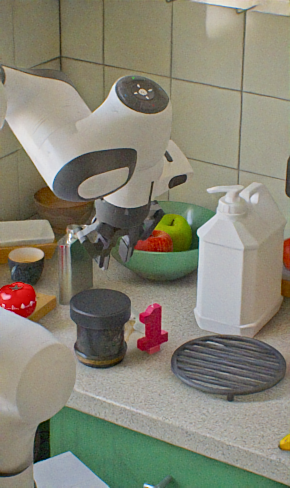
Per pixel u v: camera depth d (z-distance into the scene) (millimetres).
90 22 2361
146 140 1524
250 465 1746
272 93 2205
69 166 1489
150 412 1821
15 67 1511
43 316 2088
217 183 2336
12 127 1557
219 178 2330
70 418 1938
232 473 1799
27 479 1480
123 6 2308
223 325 2024
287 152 2231
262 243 1966
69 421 1942
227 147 2296
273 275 2053
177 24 2259
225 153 2303
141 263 2153
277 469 1723
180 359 1930
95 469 1949
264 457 1728
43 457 2413
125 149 1514
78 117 1519
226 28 2208
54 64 2416
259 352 1962
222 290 2001
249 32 2186
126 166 1517
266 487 1774
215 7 2205
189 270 2179
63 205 2451
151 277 2202
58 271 2249
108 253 1752
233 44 2212
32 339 1355
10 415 1359
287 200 2267
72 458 1820
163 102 1515
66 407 1935
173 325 2067
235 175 2308
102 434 1913
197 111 2303
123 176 1534
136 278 2227
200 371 1898
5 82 1473
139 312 2081
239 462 1755
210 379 1875
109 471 1934
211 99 2278
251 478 1783
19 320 1388
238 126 2267
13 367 1336
